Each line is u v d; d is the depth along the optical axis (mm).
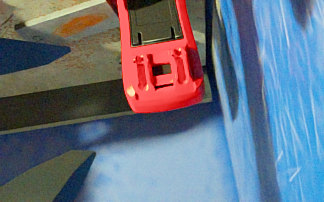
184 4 556
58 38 631
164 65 528
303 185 330
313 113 282
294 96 318
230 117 662
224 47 613
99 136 741
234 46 533
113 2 599
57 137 744
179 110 750
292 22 296
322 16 242
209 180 704
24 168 728
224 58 629
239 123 586
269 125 412
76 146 737
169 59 523
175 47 529
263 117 432
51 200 156
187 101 531
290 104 331
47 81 730
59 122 729
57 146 738
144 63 527
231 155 717
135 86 512
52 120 729
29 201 159
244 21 451
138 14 552
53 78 725
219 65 694
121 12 558
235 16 496
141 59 528
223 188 698
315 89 271
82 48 671
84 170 174
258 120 458
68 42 655
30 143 743
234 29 515
